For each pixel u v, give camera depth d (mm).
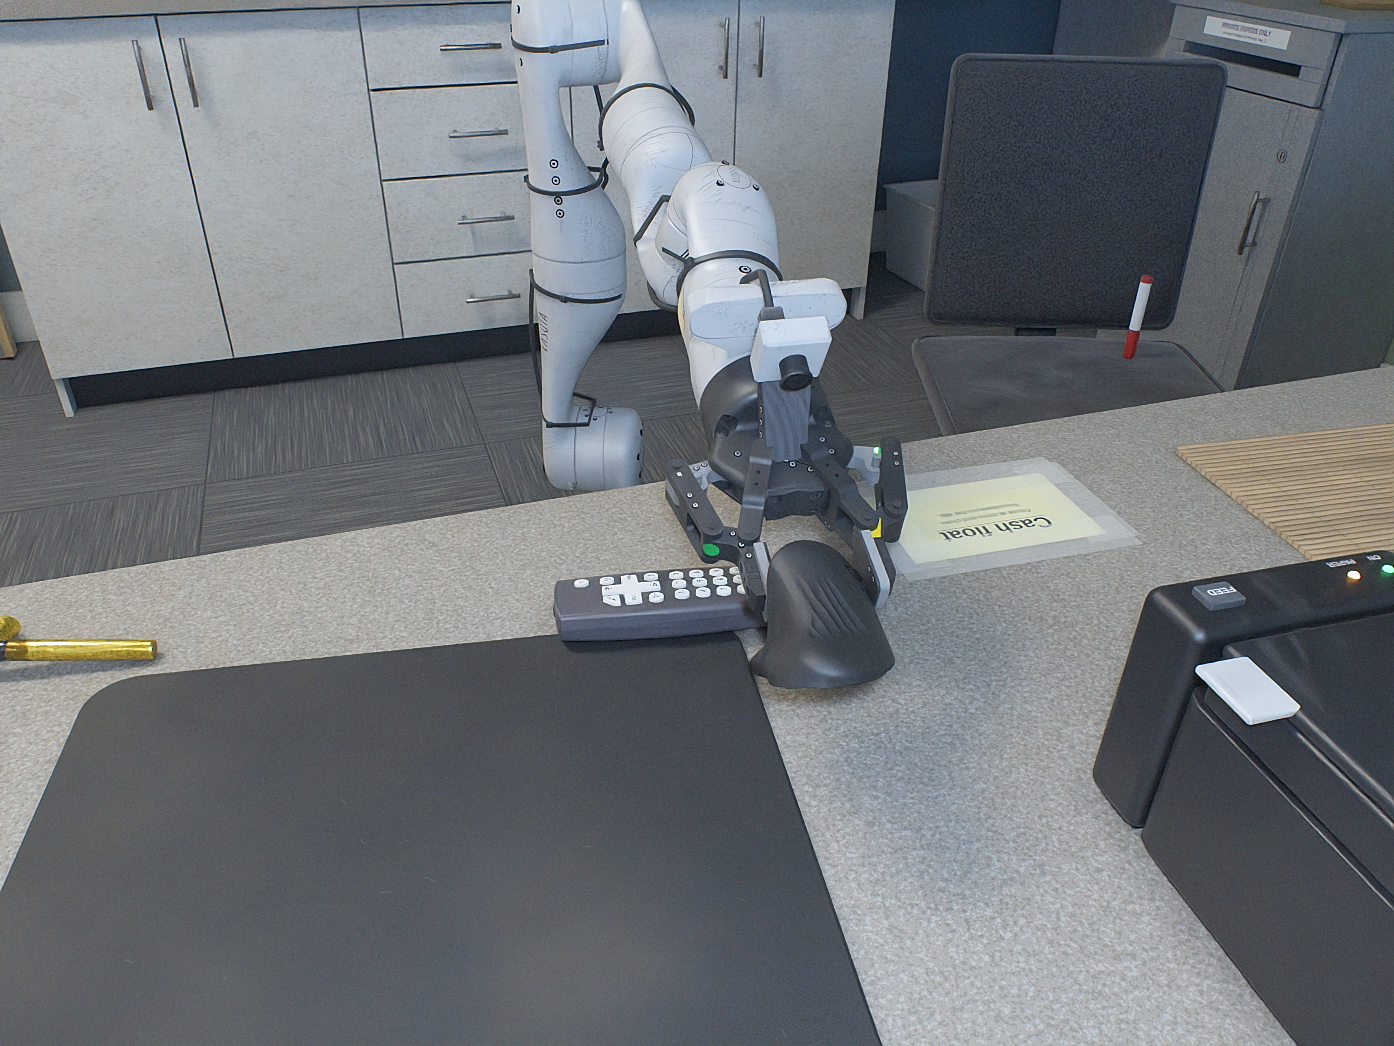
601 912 470
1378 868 365
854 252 2937
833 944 457
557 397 1078
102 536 2064
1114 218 1699
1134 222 1701
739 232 685
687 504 560
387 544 725
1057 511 770
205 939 455
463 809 520
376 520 2126
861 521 556
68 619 650
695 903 475
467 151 2464
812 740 569
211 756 547
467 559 711
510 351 2833
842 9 2574
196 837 502
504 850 499
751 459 575
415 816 515
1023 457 841
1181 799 467
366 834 505
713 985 440
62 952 448
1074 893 486
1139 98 1609
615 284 1019
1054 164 1662
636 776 540
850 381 2715
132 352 2451
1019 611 669
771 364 548
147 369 2550
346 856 494
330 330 2577
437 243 2552
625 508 768
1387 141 2169
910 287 3316
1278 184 2193
